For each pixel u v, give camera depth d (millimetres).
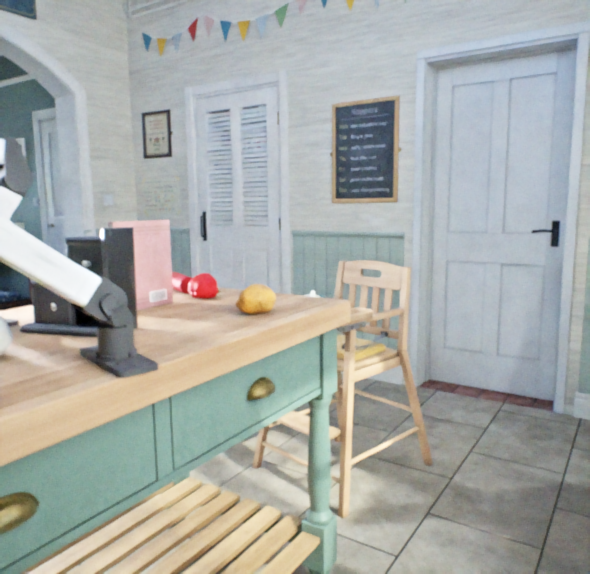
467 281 3350
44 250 830
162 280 1491
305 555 1501
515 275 3187
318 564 1582
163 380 939
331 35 3452
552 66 2923
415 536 1900
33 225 5619
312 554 1590
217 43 3968
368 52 3330
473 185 3252
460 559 1775
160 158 4455
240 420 1193
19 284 5925
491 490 2197
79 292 867
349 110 3445
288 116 3706
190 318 1312
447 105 3260
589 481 2259
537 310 3145
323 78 3525
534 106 3010
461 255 3335
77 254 1139
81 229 4286
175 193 4411
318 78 3545
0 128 5720
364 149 3424
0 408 738
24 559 780
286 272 3877
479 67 3131
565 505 2083
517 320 3215
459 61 3136
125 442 922
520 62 3008
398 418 2941
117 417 860
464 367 3420
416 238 3302
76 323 1162
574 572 1706
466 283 3355
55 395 787
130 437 930
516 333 3228
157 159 4476
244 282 4148
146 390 907
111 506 911
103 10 4273
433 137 3304
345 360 2052
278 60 3697
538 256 3090
